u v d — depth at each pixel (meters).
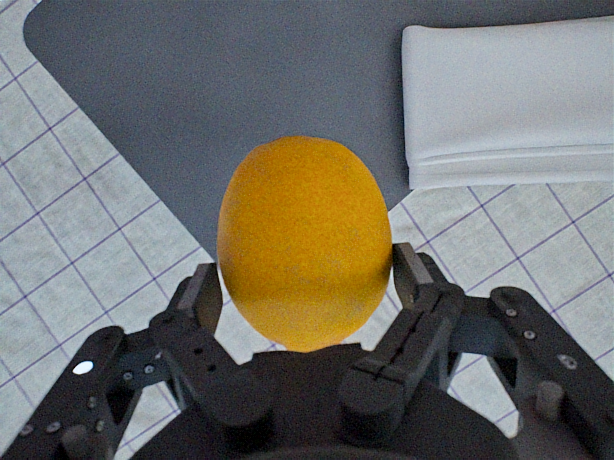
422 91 0.346
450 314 0.125
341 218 0.156
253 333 0.395
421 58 0.345
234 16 0.381
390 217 0.384
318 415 0.097
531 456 0.089
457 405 0.095
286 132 0.383
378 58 0.375
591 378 0.097
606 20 0.315
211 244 0.391
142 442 0.406
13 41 0.396
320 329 0.160
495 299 0.129
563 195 0.375
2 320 0.408
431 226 0.382
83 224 0.400
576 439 0.091
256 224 0.159
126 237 0.398
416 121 0.348
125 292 0.400
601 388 0.094
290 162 0.164
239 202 0.166
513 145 0.329
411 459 0.060
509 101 0.331
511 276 0.380
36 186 0.401
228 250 0.168
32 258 0.404
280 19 0.379
